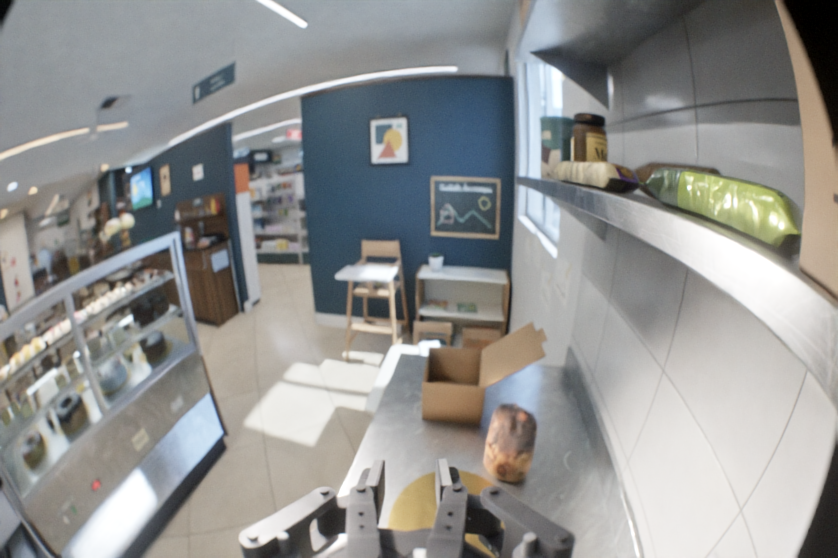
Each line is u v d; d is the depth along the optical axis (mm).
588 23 359
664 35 257
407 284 3013
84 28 612
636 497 370
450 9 1961
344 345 3018
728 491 137
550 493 531
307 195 3010
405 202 2773
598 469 545
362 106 2590
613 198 195
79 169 3323
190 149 3257
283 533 92
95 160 3473
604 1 271
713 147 212
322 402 2249
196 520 1191
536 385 875
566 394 815
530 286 1745
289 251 5642
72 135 1845
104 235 5663
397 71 3633
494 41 2523
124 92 1855
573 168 346
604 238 661
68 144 1973
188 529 1122
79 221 6518
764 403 111
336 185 2897
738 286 59
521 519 97
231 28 1755
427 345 1799
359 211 2917
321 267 3219
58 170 2510
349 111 2634
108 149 3345
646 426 398
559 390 837
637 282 496
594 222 659
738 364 175
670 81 286
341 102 2624
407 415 809
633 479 400
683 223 103
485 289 2793
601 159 396
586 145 403
